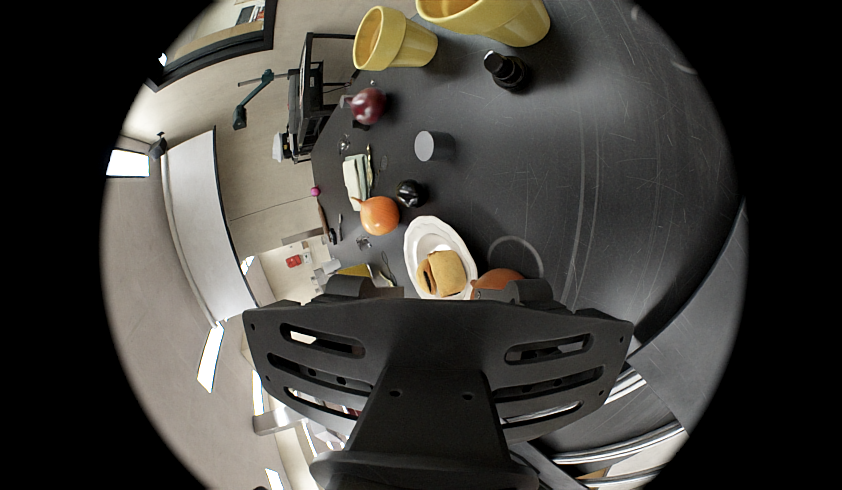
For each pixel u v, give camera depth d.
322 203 1.278
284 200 1.932
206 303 1.206
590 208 0.131
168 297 0.676
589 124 0.104
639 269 0.100
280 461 0.923
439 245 0.316
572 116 0.113
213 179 1.079
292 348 0.050
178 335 0.659
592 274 0.142
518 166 0.178
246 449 0.625
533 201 0.177
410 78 0.248
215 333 1.351
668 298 0.074
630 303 0.110
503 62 0.108
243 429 0.825
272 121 1.536
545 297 0.081
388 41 0.140
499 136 0.181
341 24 0.564
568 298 0.169
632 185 0.092
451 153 0.239
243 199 1.600
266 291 4.532
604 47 0.052
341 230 0.933
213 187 1.101
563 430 0.180
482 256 0.258
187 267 1.001
